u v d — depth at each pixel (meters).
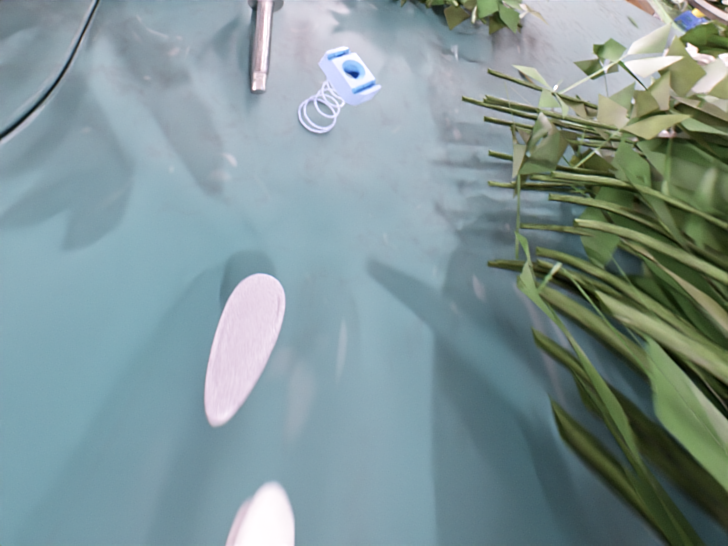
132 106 0.195
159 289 0.145
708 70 0.320
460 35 0.413
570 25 0.592
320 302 0.162
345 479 0.148
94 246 0.146
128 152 0.174
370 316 0.168
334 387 0.152
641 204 0.266
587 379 0.173
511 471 0.173
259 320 0.142
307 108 0.252
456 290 0.195
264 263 0.165
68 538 0.130
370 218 0.213
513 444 0.176
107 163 0.165
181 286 0.147
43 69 0.182
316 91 0.266
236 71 0.248
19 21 0.195
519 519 0.169
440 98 0.321
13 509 0.129
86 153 0.164
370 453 0.152
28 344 0.136
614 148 0.294
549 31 0.534
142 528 0.132
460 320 0.186
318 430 0.147
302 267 0.171
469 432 0.169
